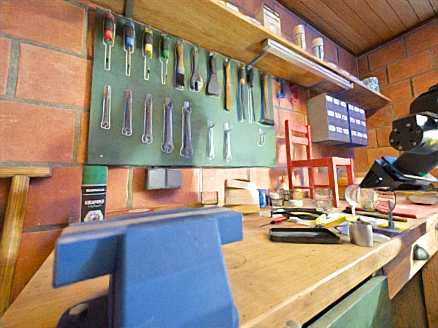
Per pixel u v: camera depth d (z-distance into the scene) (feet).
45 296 0.834
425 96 1.348
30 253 1.782
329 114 4.177
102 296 0.750
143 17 2.515
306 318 0.810
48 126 1.954
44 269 1.090
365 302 1.176
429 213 2.203
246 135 3.339
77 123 2.097
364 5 4.674
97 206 1.703
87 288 0.888
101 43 2.246
